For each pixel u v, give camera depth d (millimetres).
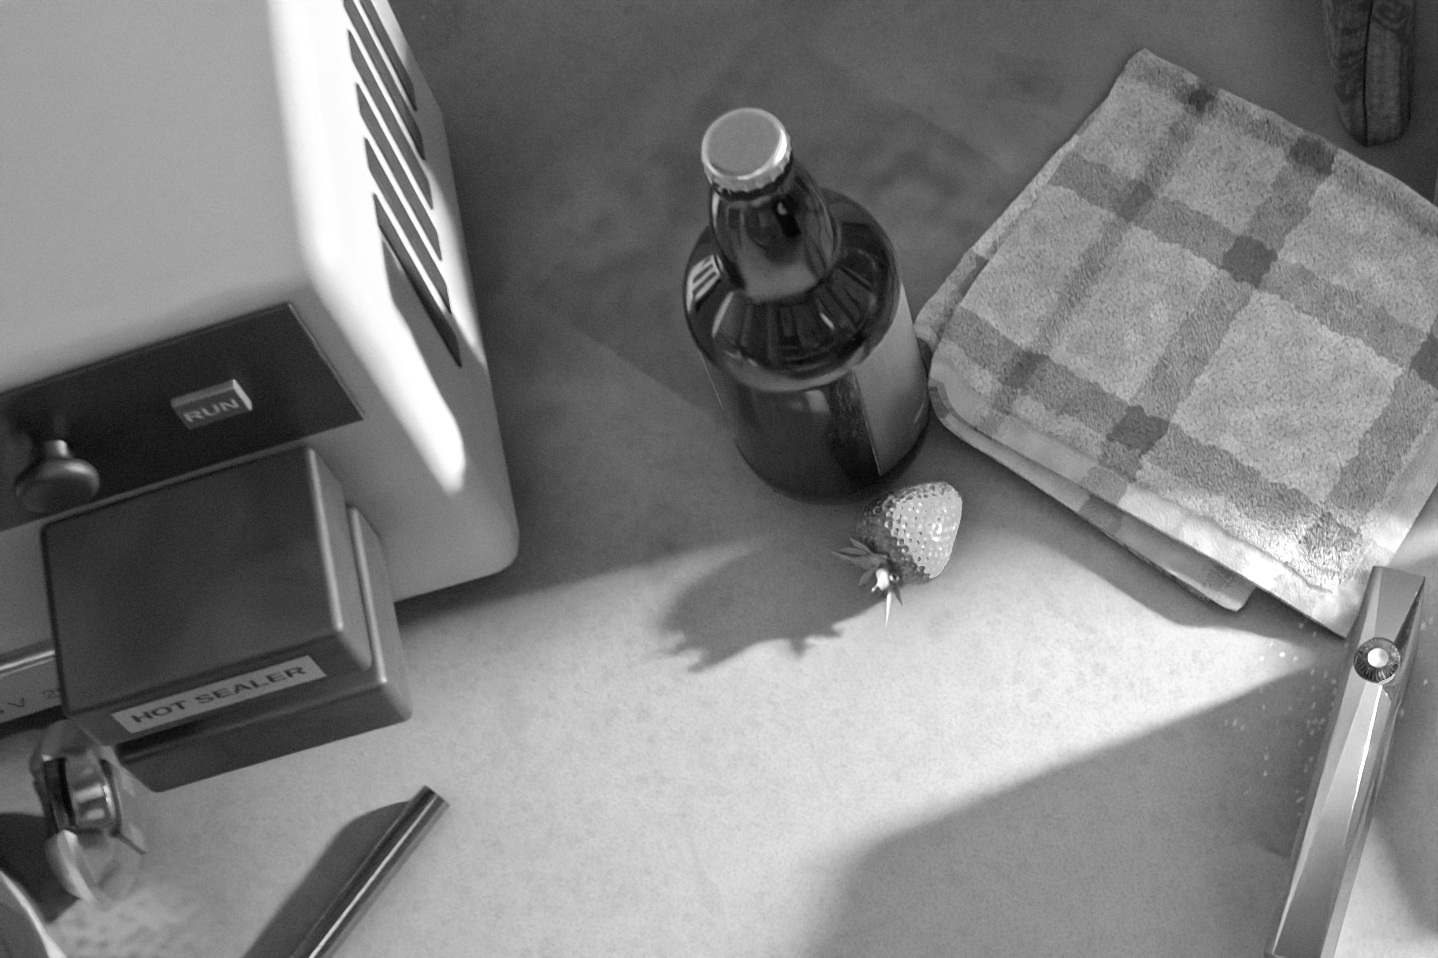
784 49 1185
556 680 1117
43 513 950
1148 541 1119
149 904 1097
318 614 949
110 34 889
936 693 1114
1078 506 1123
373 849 1090
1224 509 1115
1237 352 1131
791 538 1130
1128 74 1156
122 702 947
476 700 1116
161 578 954
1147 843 1098
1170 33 1184
